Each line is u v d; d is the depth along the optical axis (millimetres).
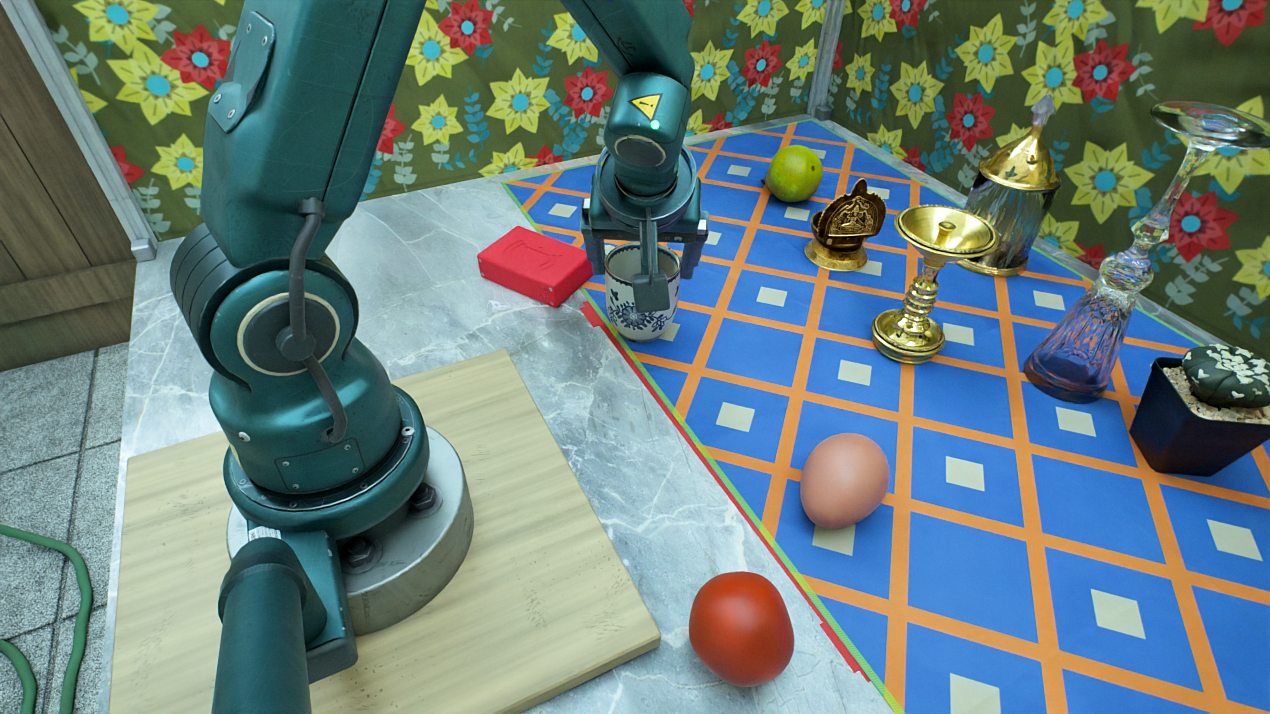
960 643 435
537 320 681
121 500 511
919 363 636
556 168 936
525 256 714
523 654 411
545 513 488
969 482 533
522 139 906
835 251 750
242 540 415
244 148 271
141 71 680
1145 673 422
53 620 1250
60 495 1458
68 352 1791
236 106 276
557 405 592
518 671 403
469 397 575
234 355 306
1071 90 733
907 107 935
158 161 733
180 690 392
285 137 271
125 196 722
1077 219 767
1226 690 415
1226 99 614
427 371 599
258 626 223
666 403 594
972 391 610
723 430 571
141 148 719
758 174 928
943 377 624
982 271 748
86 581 1291
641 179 438
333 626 331
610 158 474
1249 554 487
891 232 817
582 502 495
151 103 700
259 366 312
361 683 396
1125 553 486
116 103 687
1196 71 628
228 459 394
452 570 444
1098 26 692
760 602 389
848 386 613
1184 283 688
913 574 471
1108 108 705
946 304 709
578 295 714
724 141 1007
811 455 495
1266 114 592
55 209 1595
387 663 405
